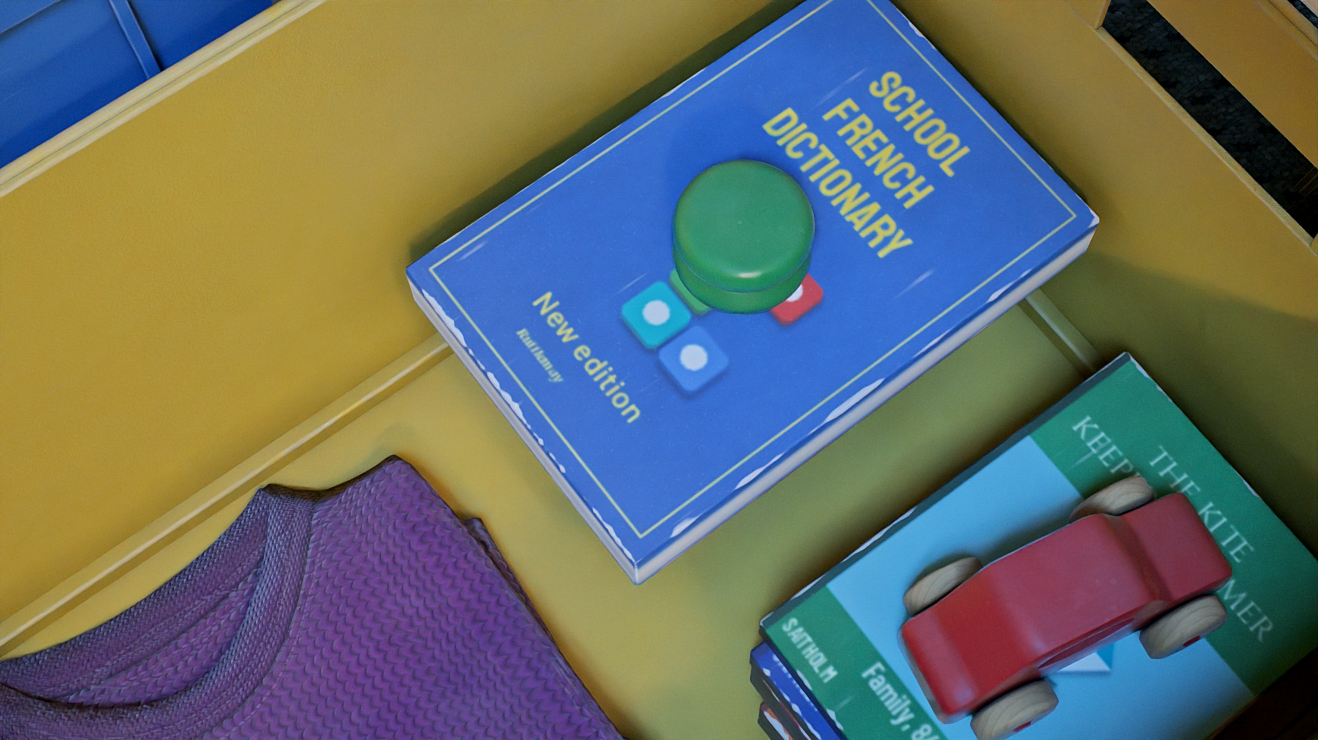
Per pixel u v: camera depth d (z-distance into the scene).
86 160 0.562
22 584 0.749
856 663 0.680
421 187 0.707
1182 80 0.888
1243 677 0.677
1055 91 0.709
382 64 0.625
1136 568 0.634
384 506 0.766
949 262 0.709
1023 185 0.722
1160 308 0.738
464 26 0.639
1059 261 0.725
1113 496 0.671
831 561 0.784
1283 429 0.710
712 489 0.672
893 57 0.747
